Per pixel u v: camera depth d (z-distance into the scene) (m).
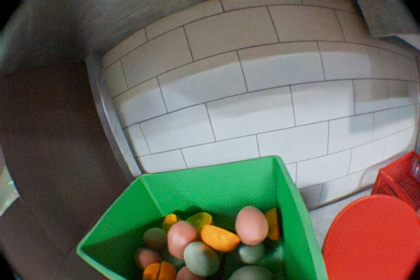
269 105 0.311
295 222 0.162
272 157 0.295
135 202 0.331
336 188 0.361
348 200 0.321
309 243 0.108
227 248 0.197
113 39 0.252
